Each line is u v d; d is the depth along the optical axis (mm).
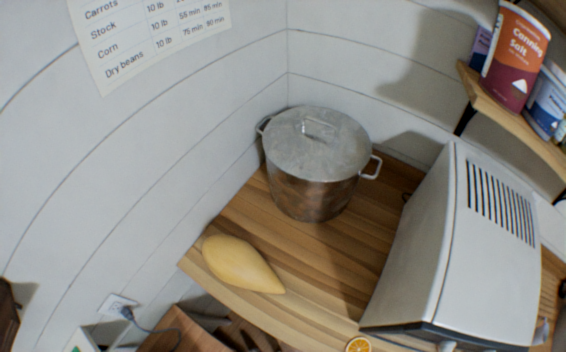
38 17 81
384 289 389
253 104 561
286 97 703
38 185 168
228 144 543
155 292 488
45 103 148
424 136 512
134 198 347
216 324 896
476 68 274
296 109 590
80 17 134
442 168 368
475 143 409
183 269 525
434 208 336
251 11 385
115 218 318
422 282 243
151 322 506
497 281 177
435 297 196
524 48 104
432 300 195
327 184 453
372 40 423
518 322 112
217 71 400
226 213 634
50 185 188
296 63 595
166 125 354
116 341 371
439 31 303
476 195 281
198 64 351
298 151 477
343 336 401
